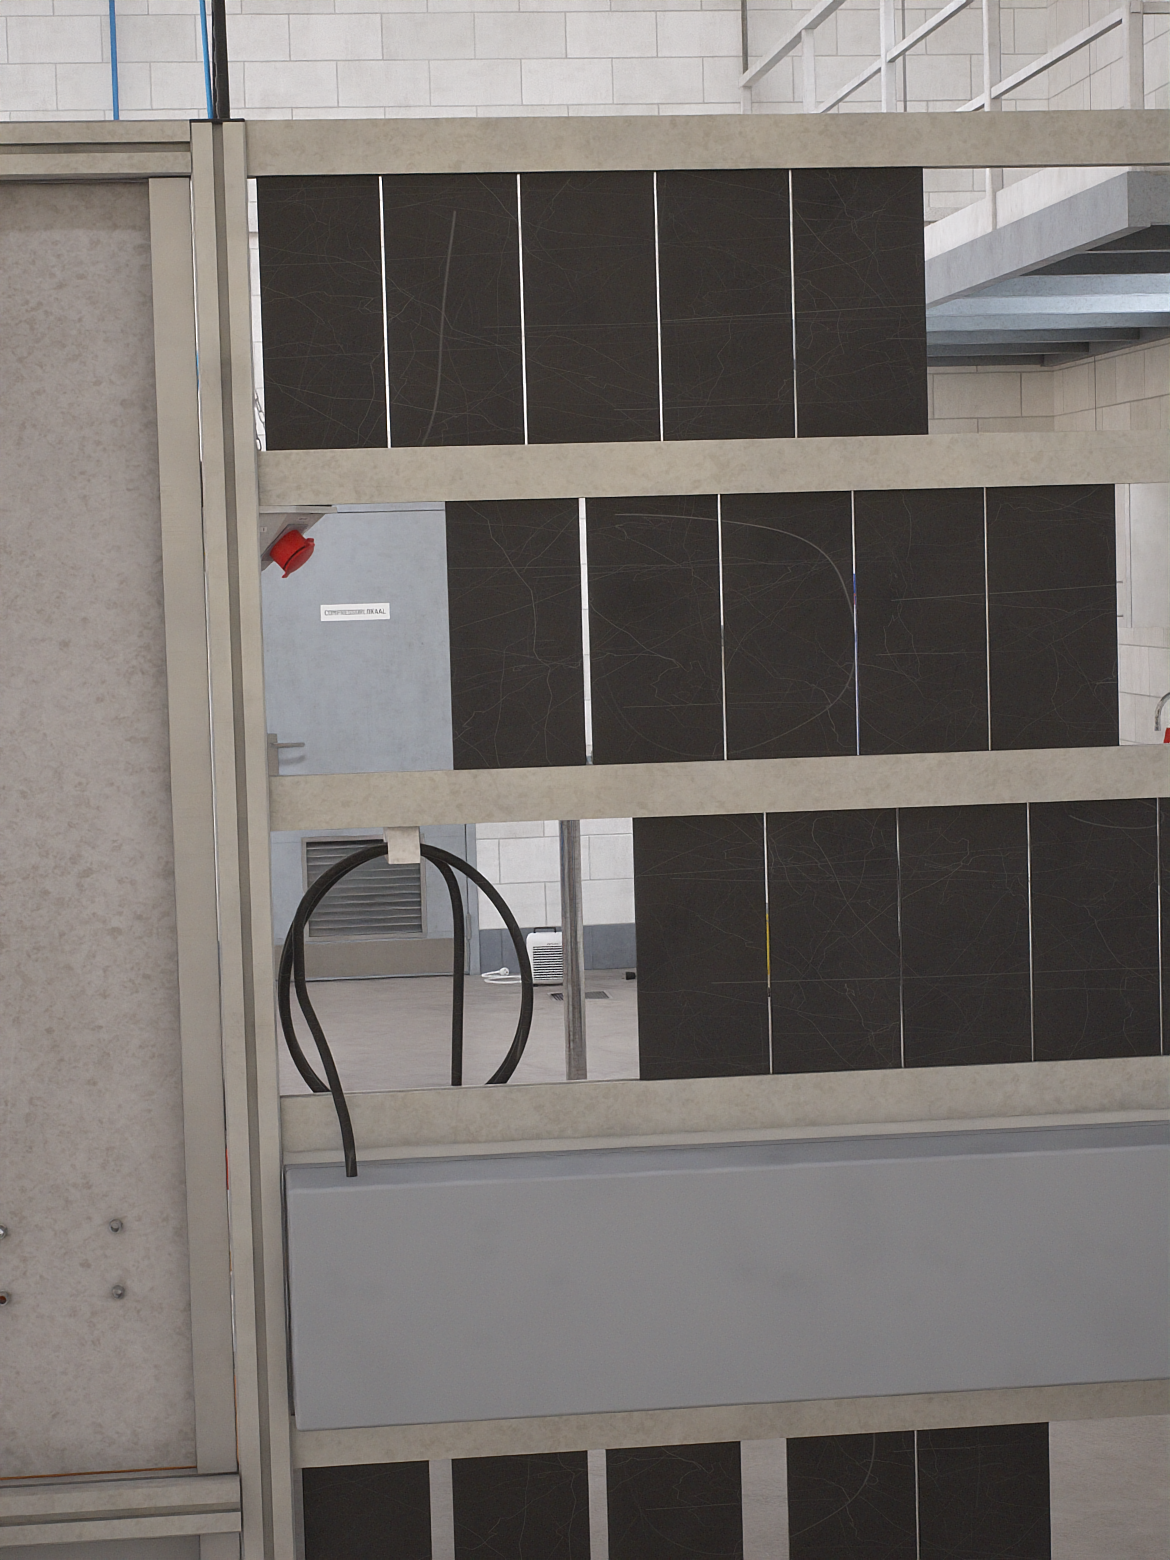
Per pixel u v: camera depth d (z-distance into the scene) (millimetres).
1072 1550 5526
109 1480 2285
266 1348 2289
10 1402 2289
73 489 2251
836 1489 2355
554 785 2287
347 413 2259
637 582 2292
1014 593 2326
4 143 2202
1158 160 2309
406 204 2254
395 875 13491
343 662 13394
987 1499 2370
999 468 2311
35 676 2257
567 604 2287
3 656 2253
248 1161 2269
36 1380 2291
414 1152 2301
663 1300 2233
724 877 2314
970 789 2324
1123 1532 5619
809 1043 2330
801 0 13442
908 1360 2257
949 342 12114
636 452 2278
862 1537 2360
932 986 2338
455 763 2285
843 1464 2355
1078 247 8323
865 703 2318
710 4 13398
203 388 2228
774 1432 2339
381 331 2258
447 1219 2211
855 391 2301
